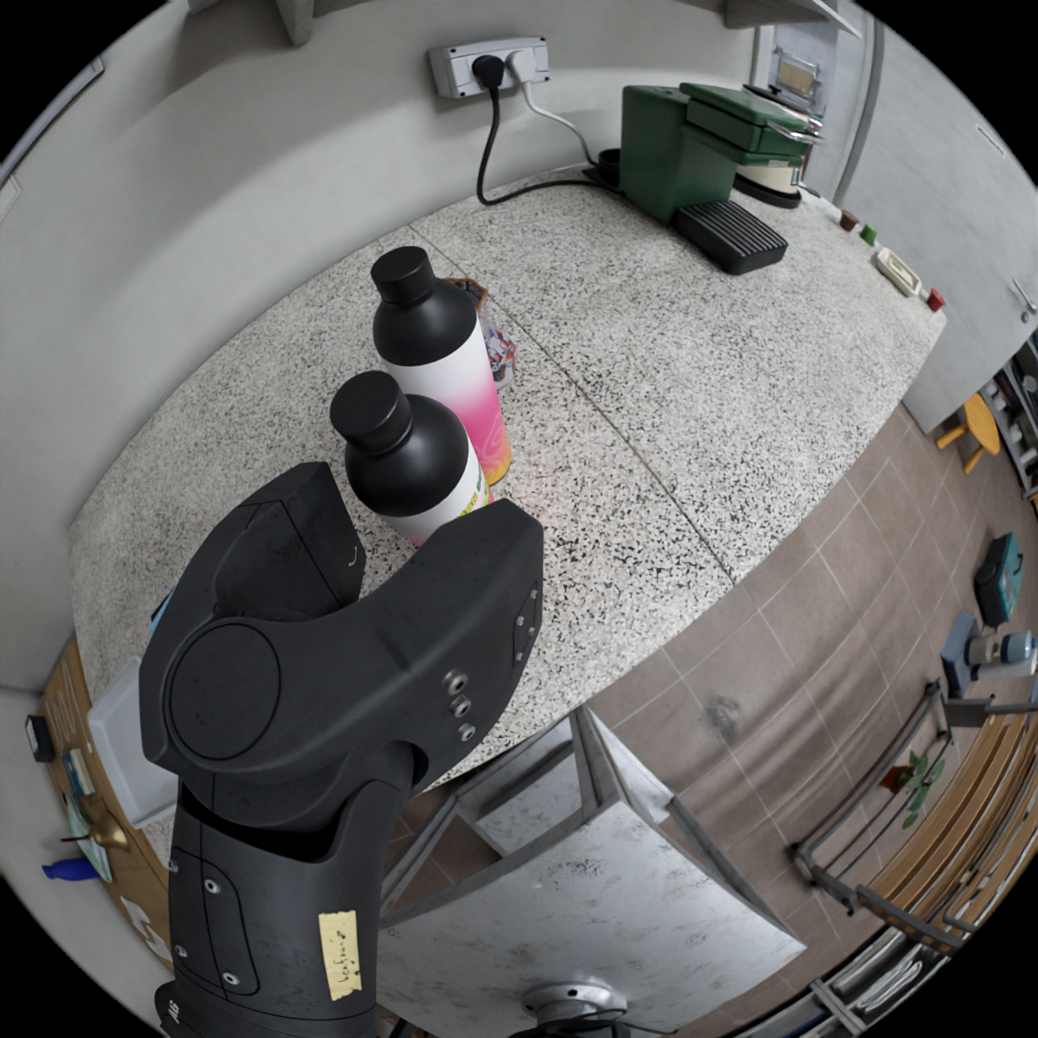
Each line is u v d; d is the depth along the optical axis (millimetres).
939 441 1127
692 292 382
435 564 103
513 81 276
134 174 150
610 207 440
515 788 885
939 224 468
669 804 846
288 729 70
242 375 419
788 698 1012
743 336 360
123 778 278
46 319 180
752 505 311
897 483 1144
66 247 141
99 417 357
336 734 71
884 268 371
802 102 1613
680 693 1072
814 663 1029
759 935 203
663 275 392
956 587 969
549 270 407
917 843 408
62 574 449
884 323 354
